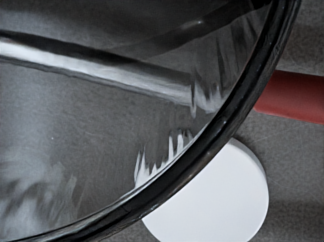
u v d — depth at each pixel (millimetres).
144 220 258
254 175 248
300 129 248
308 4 234
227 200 252
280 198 258
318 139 249
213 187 251
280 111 210
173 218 257
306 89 207
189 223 257
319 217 258
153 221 258
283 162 253
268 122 249
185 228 258
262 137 251
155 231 259
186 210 255
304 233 261
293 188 256
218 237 257
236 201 252
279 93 207
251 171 248
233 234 256
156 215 257
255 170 247
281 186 256
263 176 249
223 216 254
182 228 258
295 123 248
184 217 256
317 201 256
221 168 249
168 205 255
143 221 259
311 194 256
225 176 249
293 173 254
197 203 254
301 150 251
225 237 257
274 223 261
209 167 249
